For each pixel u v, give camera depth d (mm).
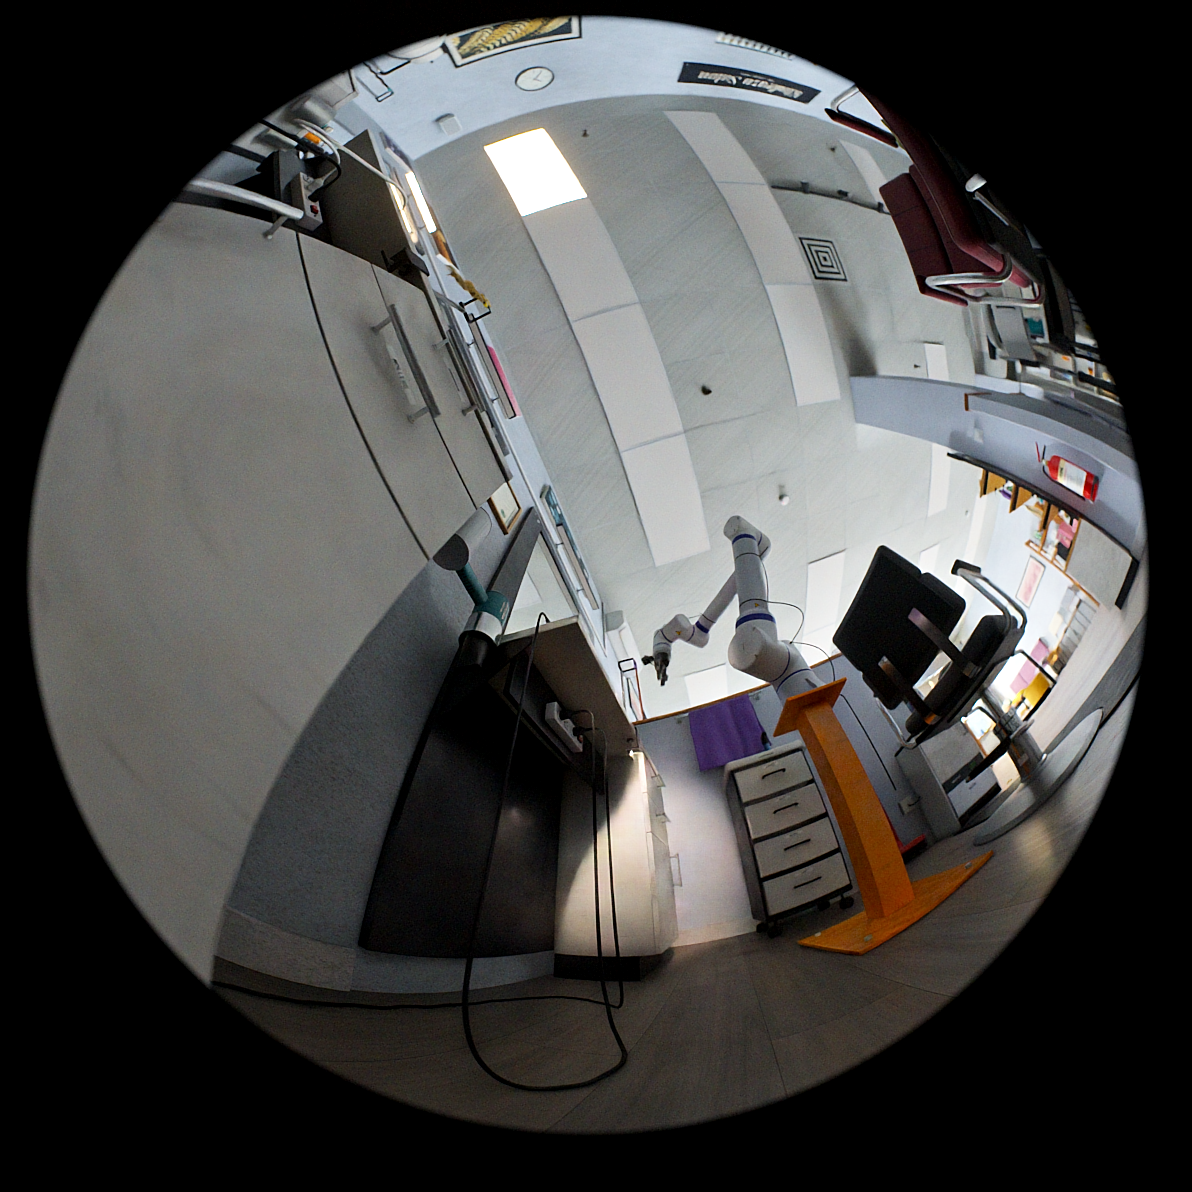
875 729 1201
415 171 844
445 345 412
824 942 232
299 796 250
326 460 170
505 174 1088
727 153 800
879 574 766
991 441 731
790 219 1171
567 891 652
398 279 275
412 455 284
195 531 69
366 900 233
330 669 142
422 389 270
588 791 966
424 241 1010
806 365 1995
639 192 1247
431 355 359
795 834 763
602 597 3307
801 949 268
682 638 1507
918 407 1322
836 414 2201
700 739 1670
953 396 921
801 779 946
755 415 2309
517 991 257
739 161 842
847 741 641
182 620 58
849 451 2376
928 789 658
